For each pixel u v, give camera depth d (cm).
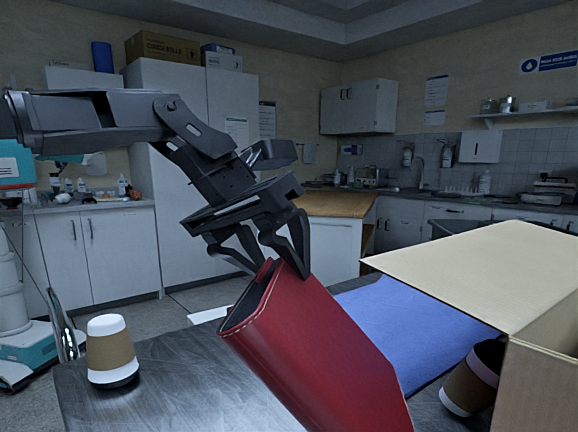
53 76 231.1
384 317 70.5
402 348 59.2
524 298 37.9
